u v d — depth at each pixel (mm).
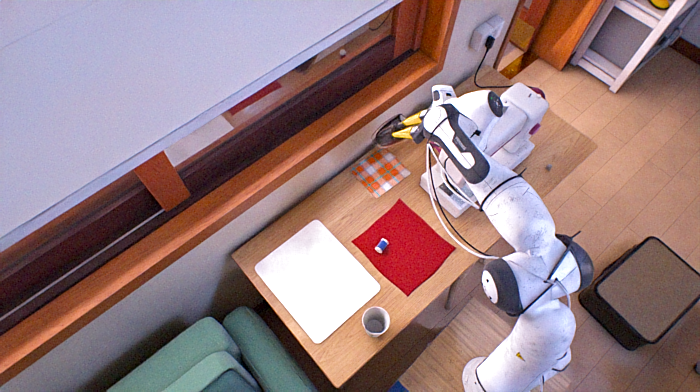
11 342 1146
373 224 1549
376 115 1529
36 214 799
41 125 688
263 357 1495
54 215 821
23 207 770
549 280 865
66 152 752
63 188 800
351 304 1420
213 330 1404
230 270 1629
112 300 1224
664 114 2697
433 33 1500
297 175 1471
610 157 2558
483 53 1821
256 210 1448
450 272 1470
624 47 2661
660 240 2145
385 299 1430
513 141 1526
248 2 791
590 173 2511
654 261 2100
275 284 1451
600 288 2042
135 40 696
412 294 1437
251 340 1520
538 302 889
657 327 1960
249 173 1373
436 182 1540
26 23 577
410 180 1630
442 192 1522
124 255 1253
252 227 1512
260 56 904
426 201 1590
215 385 1301
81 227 1171
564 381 1416
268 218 1546
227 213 1316
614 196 2443
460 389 1408
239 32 825
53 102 675
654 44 2569
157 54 740
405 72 1557
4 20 558
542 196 1597
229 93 918
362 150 1681
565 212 2400
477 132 1095
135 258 1249
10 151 683
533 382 1026
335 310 1412
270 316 2156
